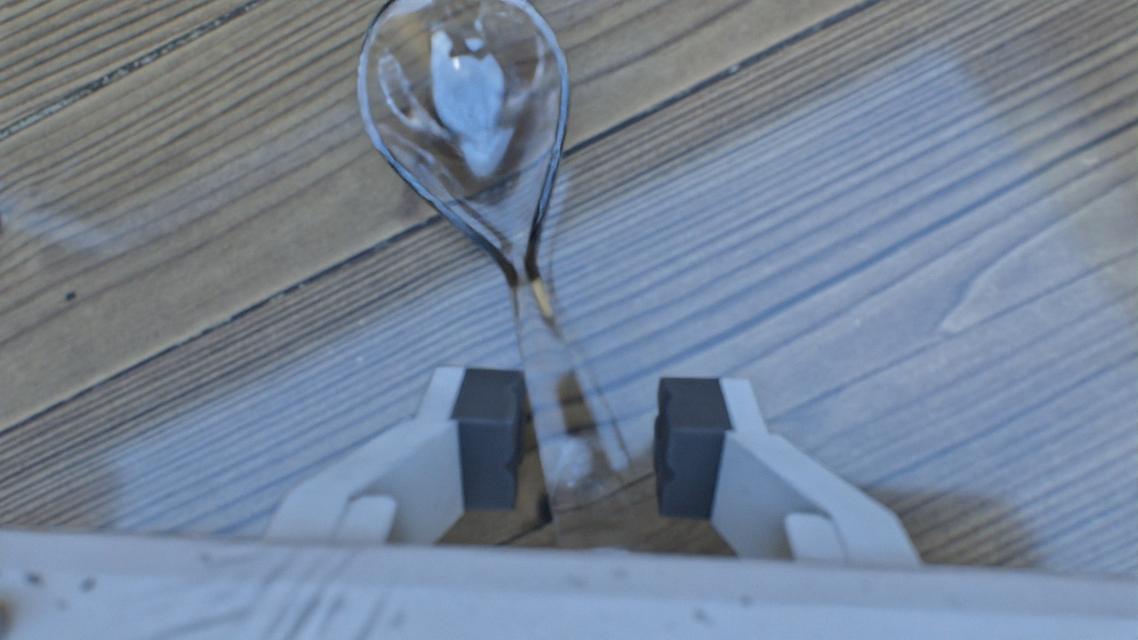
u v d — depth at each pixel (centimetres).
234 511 13.4
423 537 9.4
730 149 13.2
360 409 13.3
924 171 12.6
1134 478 11.4
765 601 5.7
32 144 15.4
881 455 11.9
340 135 14.4
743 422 9.5
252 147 14.6
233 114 14.8
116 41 15.5
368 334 13.6
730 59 13.5
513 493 10.1
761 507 8.9
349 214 14.1
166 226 14.6
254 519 13.3
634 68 13.7
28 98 15.6
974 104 12.7
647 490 12.4
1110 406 11.6
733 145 13.2
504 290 13.3
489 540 12.6
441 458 9.3
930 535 11.6
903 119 12.8
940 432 11.9
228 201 14.5
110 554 6.0
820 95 13.1
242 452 13.5
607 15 14.0
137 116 15.1
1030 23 12.8
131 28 15.5
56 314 14.6
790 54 13.3
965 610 5.7
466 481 10.0
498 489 10.0
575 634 5.4
